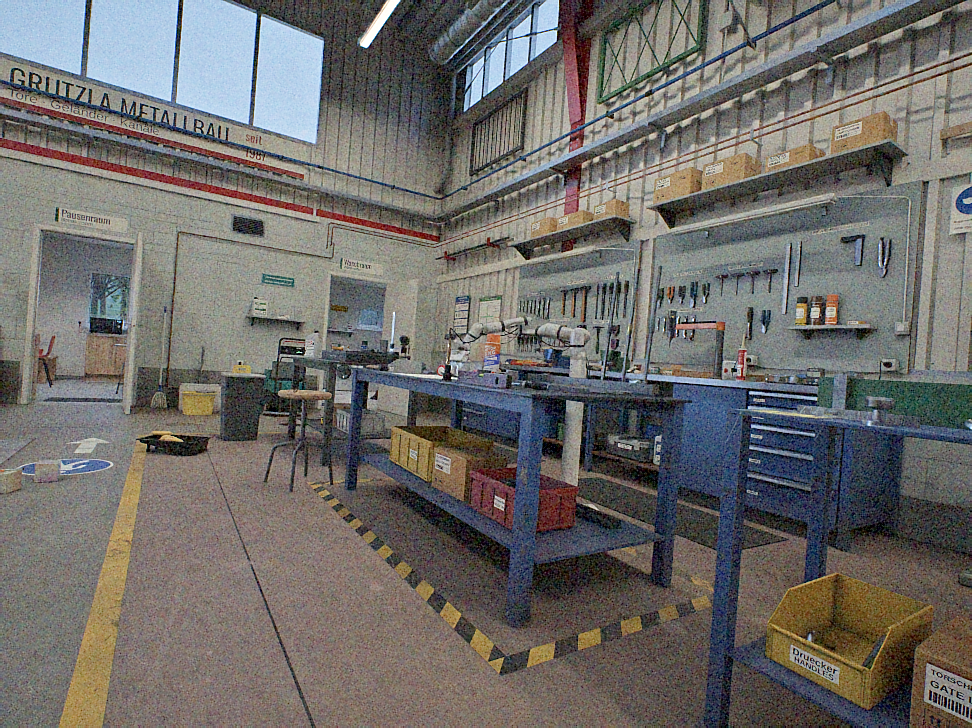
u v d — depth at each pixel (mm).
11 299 5741
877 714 1024
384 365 2919
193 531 2294
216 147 6753
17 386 5799
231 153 6851
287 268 7318
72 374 9470
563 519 2046
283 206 7248
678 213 4613
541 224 5828
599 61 5598
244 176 6900
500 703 1283
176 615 1581
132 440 4224
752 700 1372
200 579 1834
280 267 7267
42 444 3824
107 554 1984
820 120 3639
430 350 8611
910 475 3053
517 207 6726
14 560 1874
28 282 5813
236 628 1534
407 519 2693
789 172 3538
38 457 3423
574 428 2922
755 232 3936
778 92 3908
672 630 1720
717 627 1235
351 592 1821
